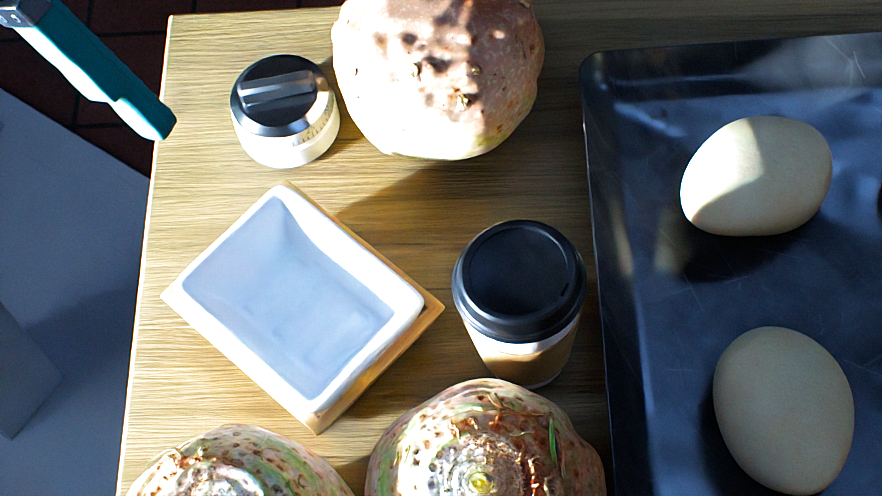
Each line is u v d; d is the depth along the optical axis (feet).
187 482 2.254
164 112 1.902
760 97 2.849
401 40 2.583
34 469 5.762
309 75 2.780
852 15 2.934
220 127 2.937
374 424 2.625
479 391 2.335
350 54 2.647
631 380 2.594
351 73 2.637
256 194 2.860
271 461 2.284
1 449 5.812
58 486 5.721
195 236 2.829
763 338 2.510
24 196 6.337
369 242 2.792
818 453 2.377
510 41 2.606
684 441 2.549
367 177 2.856
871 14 2.931
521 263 2.359
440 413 2.294
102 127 6.516
